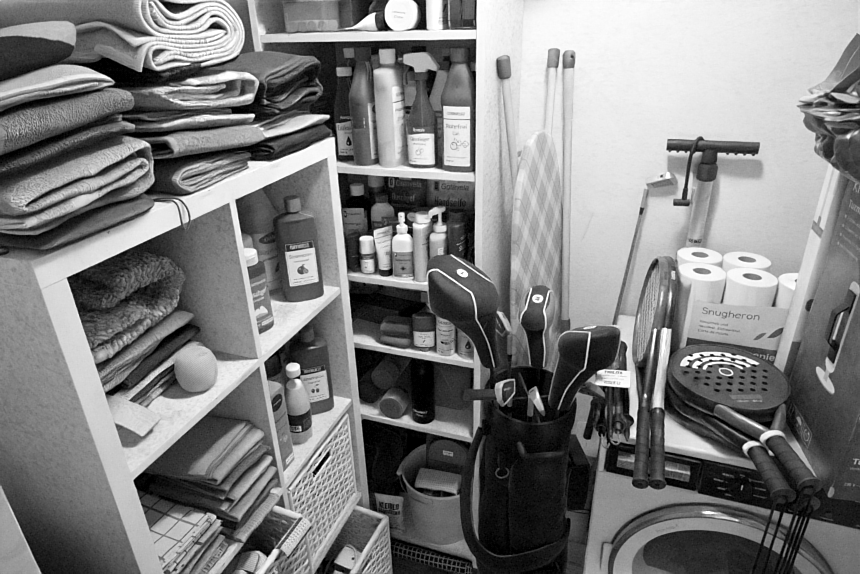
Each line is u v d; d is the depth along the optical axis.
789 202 1.537
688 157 1.578
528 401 1.315
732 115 1.500
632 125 1.595
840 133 0.884
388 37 1.325
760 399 1.222
